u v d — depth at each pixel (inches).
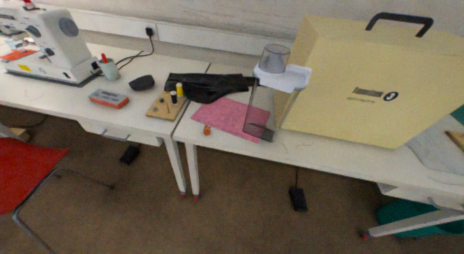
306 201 47.84
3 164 30.58
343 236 42.30
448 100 17.84
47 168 29.94
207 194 47.30
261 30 34.39
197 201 45.78
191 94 29.63
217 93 30.23
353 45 15.93
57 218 40.76
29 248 36.50
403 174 21.47
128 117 25.18
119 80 31.84
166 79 33.21
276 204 46.68
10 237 37.59
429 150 23.88
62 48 26.02
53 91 28.22
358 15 29.58
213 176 51.23
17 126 55.50
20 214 40.81
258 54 36.61
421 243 42.41
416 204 42.69
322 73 18.45
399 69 16.63
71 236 38.48
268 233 41.62
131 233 39.67
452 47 16.09
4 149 32.28
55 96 27.37
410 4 27.26
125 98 26.76
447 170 22.29
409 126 21.09
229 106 28.42
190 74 34.30
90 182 47.39
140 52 40.18
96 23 38.94
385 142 23.74
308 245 40.44
